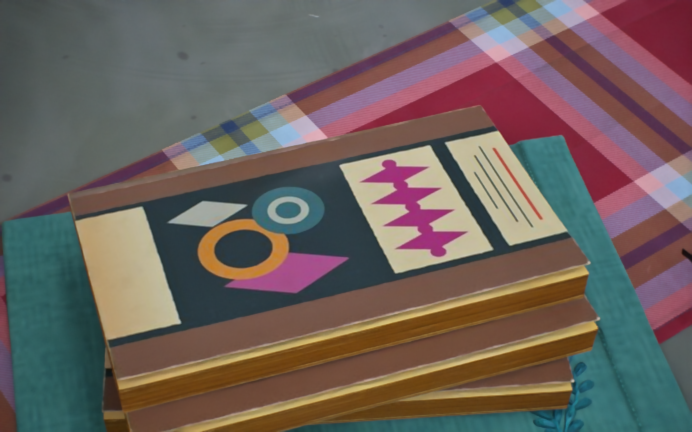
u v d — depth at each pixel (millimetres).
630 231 612
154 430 479
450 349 505
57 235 595
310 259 516
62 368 547
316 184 549
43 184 628
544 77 680
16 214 615
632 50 695
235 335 486
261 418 490
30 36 697
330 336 490
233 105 665
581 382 546
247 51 692
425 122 579
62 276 579
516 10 715
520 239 520
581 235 596
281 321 491
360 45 696
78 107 662
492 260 512
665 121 660
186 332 488
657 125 658
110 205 543
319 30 703
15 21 705
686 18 712
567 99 669
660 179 634
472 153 562
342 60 688
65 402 536
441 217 532
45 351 553
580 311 517
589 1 721
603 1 721
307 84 674
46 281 577
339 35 701
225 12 712
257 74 680
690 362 564
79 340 557
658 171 637
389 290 501
